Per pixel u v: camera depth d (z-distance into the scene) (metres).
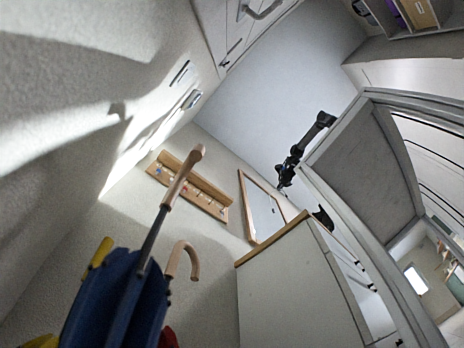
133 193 0.561
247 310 0.453
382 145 0.422
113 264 0.130
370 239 0.200
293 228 0.525
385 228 0.620
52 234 0.228
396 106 0.258
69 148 0.174
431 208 1.598
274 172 2.215
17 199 0.106
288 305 0.366
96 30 0.088
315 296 0.328
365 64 1.133
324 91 1.681
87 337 0.075
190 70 0.414
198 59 0.421
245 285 0.533
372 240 0.196
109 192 0.485
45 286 0.193
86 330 0.078
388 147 0.425
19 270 0.133
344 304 0.263
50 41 0.057
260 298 0.449
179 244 0.378
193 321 0.376
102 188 0.422
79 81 0.118
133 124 0.358
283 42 1.427
